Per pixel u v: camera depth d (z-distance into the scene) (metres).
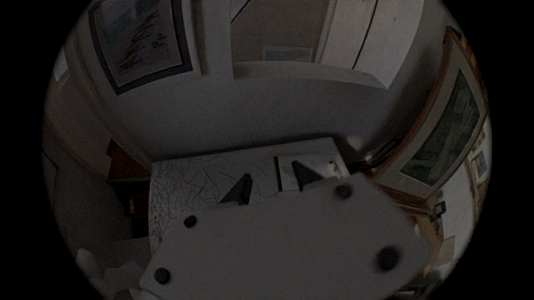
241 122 0.553
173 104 0.393
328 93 0.513
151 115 0.393
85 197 0.334
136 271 0.233
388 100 0.623
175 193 0.456
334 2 0.653
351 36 0.706
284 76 0.427
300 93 0.490
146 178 0.674
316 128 0.709
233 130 0.581
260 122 0.578
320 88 0.484
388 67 0.483
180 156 0.644
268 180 0.529
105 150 0.701
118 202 0.756
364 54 0.689
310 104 0.549
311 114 0.605
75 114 0.293
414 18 0.166
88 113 0.464
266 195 0.494
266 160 0.578
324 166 0.580
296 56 1.162
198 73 0.319
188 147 0.601
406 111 0.799
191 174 0.511
